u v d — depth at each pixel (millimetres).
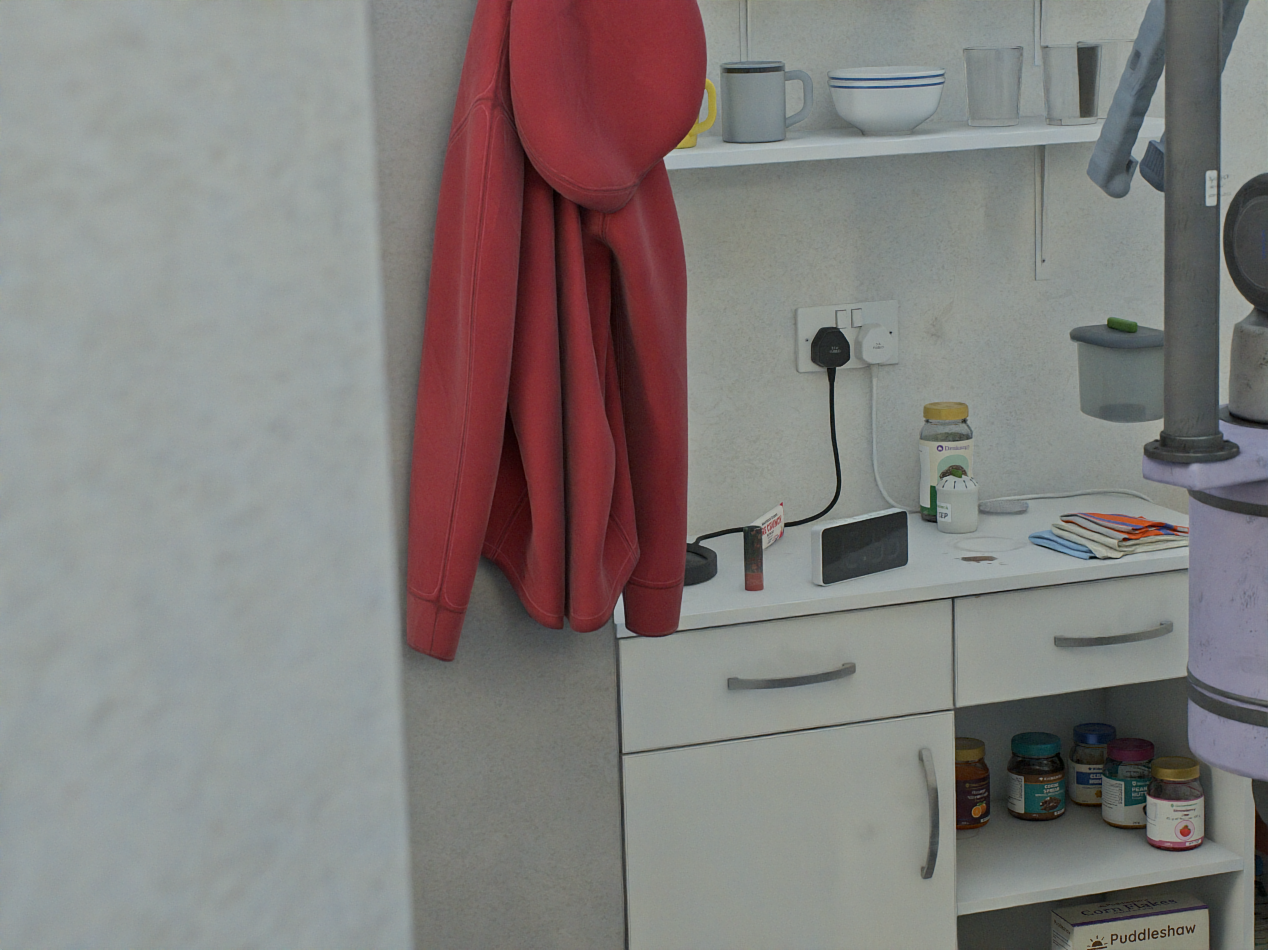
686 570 3554
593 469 3020
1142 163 3186
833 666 3514
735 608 3445
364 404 1054
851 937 3585
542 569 3055
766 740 3500
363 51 1050
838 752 3536
